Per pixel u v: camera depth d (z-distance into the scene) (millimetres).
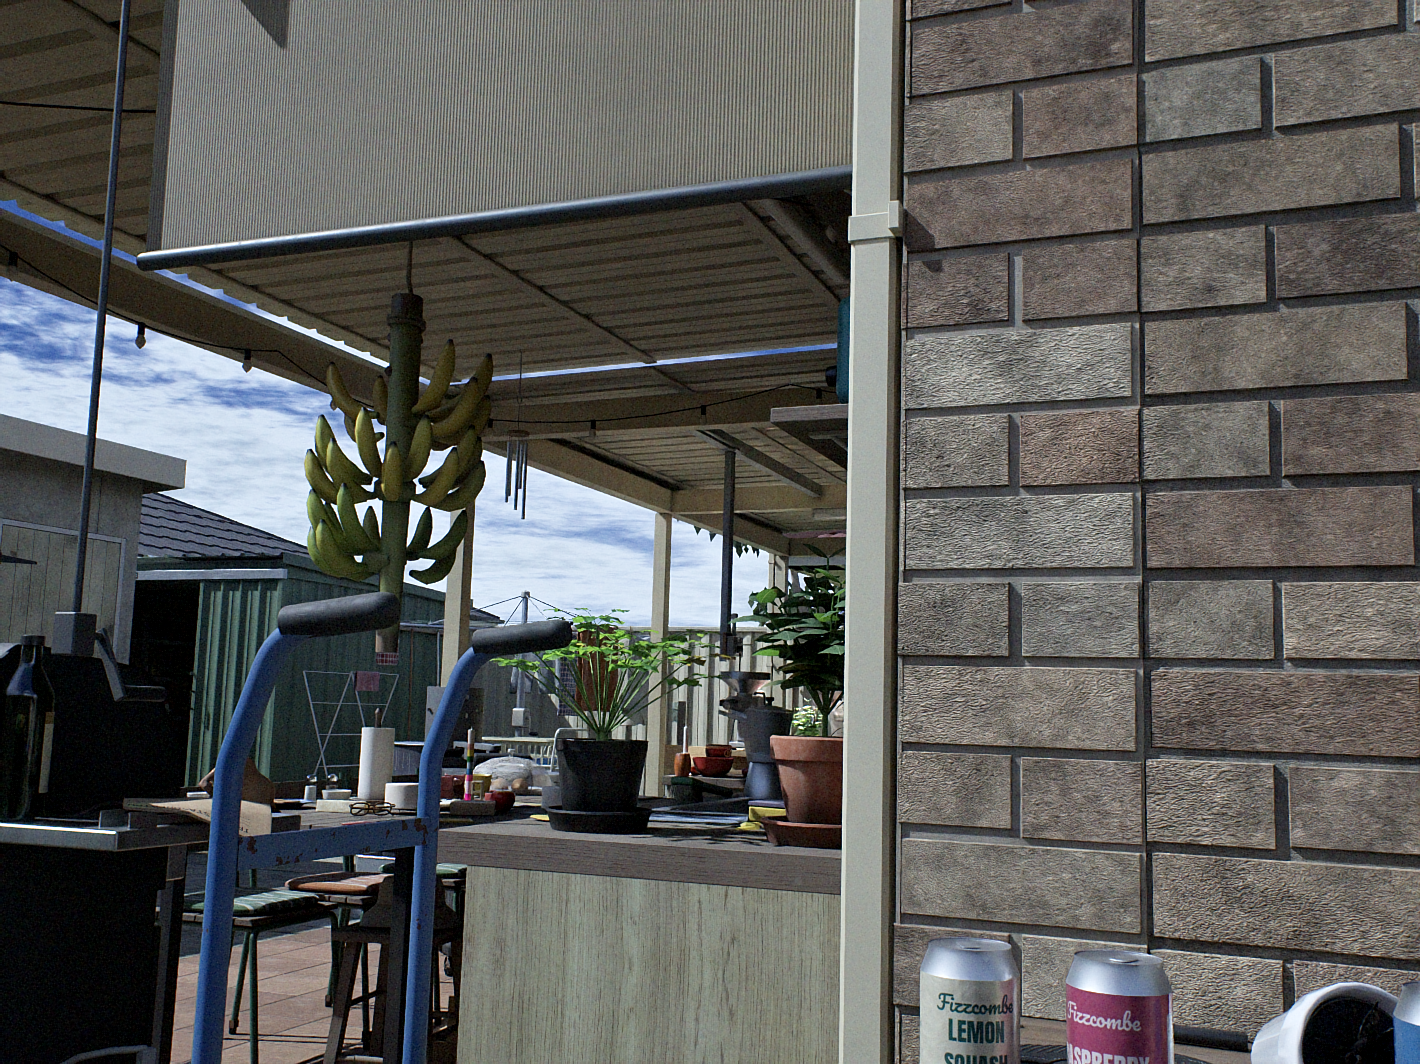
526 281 5137
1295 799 1266
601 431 6587
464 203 1825
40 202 4398
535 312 5545
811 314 5534
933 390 1441
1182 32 1395
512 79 1822
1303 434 1302
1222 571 1318
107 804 2379
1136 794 1316
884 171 1509
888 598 1449
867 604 1453
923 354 1450
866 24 1539
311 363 5714
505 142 1813
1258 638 1296
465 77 1851
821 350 5991
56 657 2349
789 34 1677
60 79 3588
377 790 4429
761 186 1653
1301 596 1286
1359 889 1237
